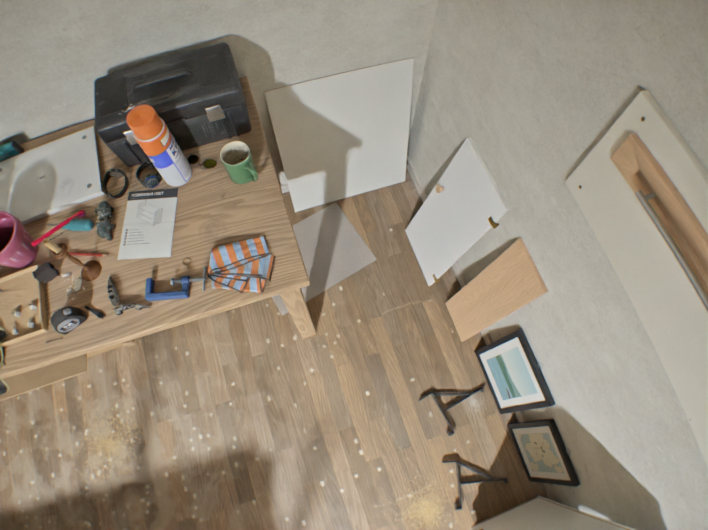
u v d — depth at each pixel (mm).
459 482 1481
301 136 1579
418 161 1883
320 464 1531
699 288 582
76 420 1568
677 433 779
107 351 1678
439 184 1547
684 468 772
